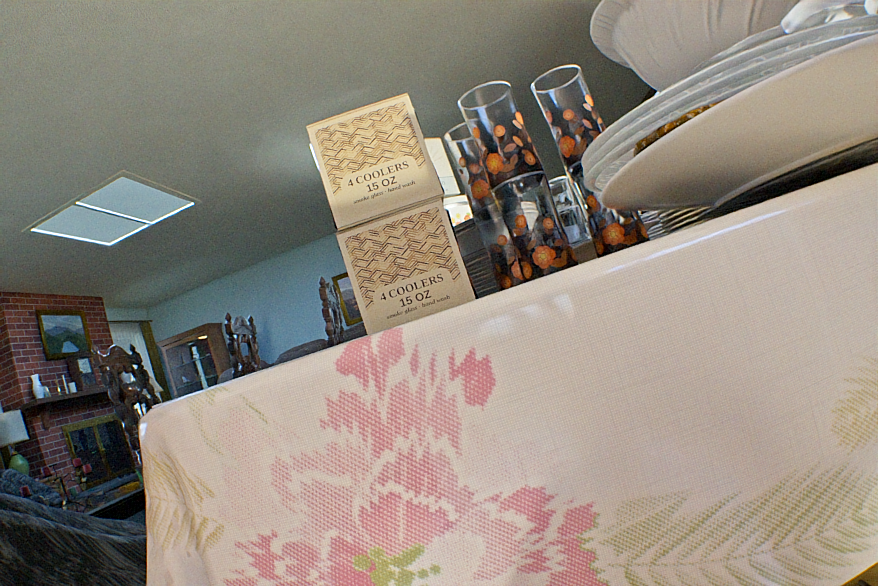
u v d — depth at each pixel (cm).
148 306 708.2
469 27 289.0
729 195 32.6
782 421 20.4
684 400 21.6
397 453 23.3
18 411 387.6
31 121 217.3
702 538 21.2
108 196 340.9
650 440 22.0
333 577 22.8
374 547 22.9
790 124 21.6
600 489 22.5
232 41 230.8
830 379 20.1
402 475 23.2
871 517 18.7
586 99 467.8
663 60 34.5
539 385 22.8
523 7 280.7
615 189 33.3
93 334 537.4
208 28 213.8
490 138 505.1
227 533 23.7
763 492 20.3
